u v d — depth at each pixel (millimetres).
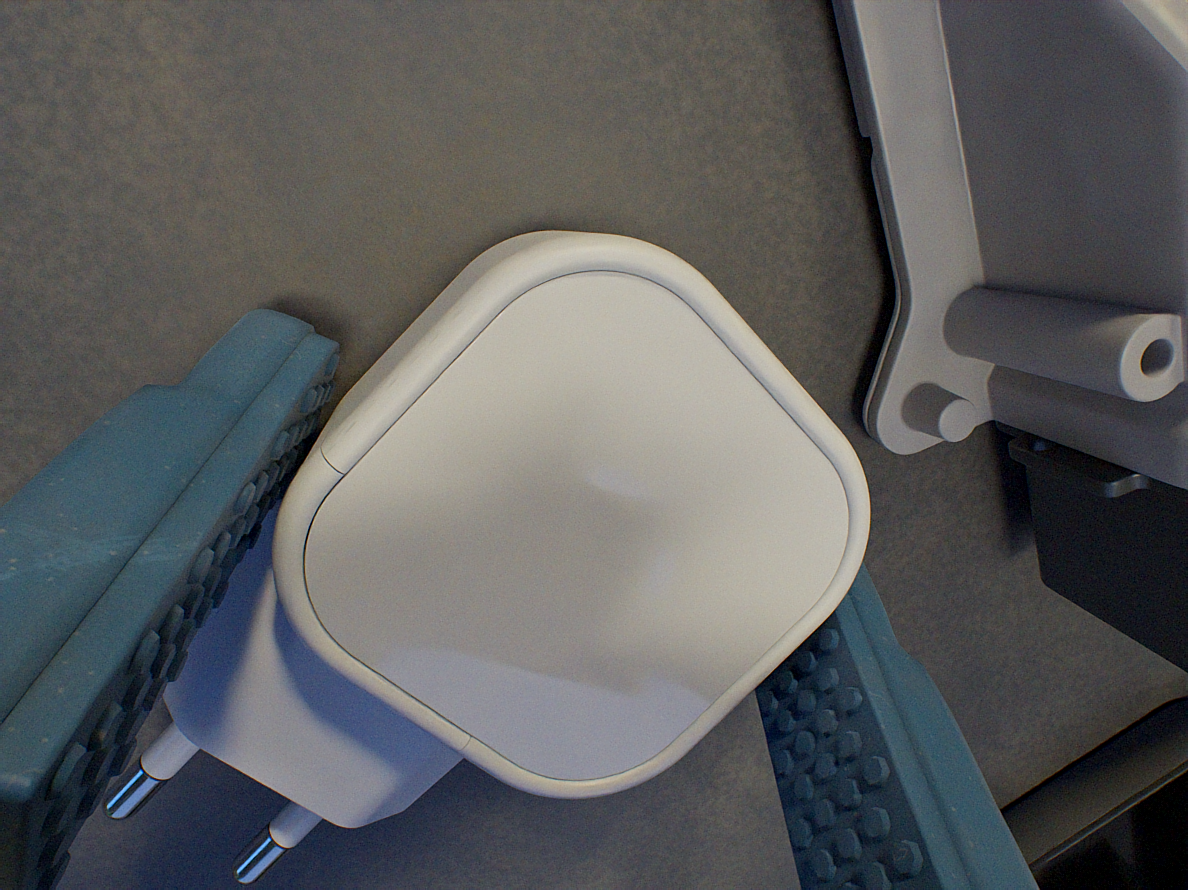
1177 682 147
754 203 100
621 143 94
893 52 90
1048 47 77
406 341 79
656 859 131
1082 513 103
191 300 89
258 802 110
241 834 111
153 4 79
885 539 121
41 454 90
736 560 79
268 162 86
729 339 71
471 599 74
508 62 89
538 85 90
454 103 89
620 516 75
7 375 87
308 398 74
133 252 86
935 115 93
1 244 83
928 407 99
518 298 66
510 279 65
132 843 108
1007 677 136
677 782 126
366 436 66
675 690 83
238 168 86
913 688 78
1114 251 79
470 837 121
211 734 80
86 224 84
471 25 87
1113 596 103
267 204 87
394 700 75
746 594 81
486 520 72
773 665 84
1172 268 73
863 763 72
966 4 85
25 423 89
